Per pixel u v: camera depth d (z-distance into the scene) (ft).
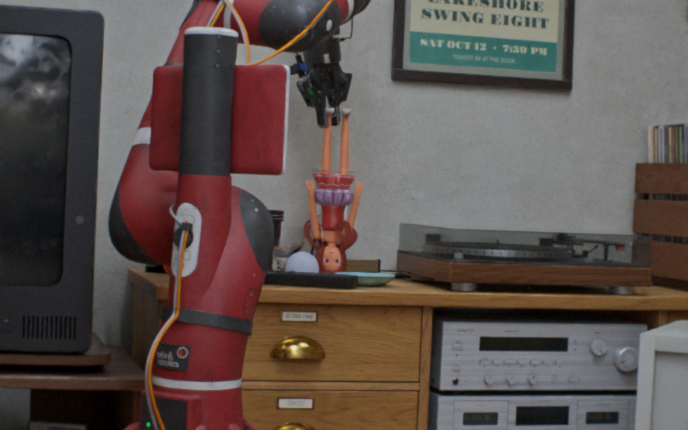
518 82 10.438
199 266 6.989
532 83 10.466
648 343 7.927
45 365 8.316
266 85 7.012
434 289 9.057
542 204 10.581
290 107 10.090
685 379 7.895
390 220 10.294
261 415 8.622
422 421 8.875
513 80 10.428
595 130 10.671
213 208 7.020
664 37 10.795
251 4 7.932
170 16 9.863
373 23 10.223
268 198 10.069
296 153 10.110
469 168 10.431
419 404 8.867
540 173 10.570
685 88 10.850
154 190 7.475
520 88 10.513
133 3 9.797
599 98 10.673
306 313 8.667
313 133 10.136
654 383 7.969
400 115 10.291
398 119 10.288
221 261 7.038
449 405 8.944
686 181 9.847
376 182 10.260
